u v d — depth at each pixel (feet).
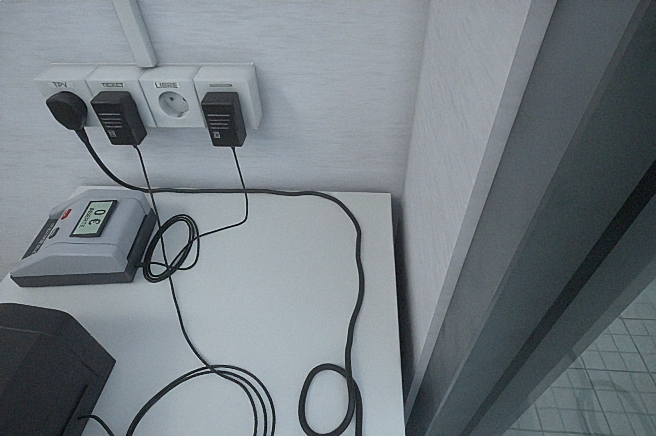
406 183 1.949
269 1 1.488
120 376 1.426
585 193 0.559
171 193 2.149
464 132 0.898
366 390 1.361
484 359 0.953
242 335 1.526
